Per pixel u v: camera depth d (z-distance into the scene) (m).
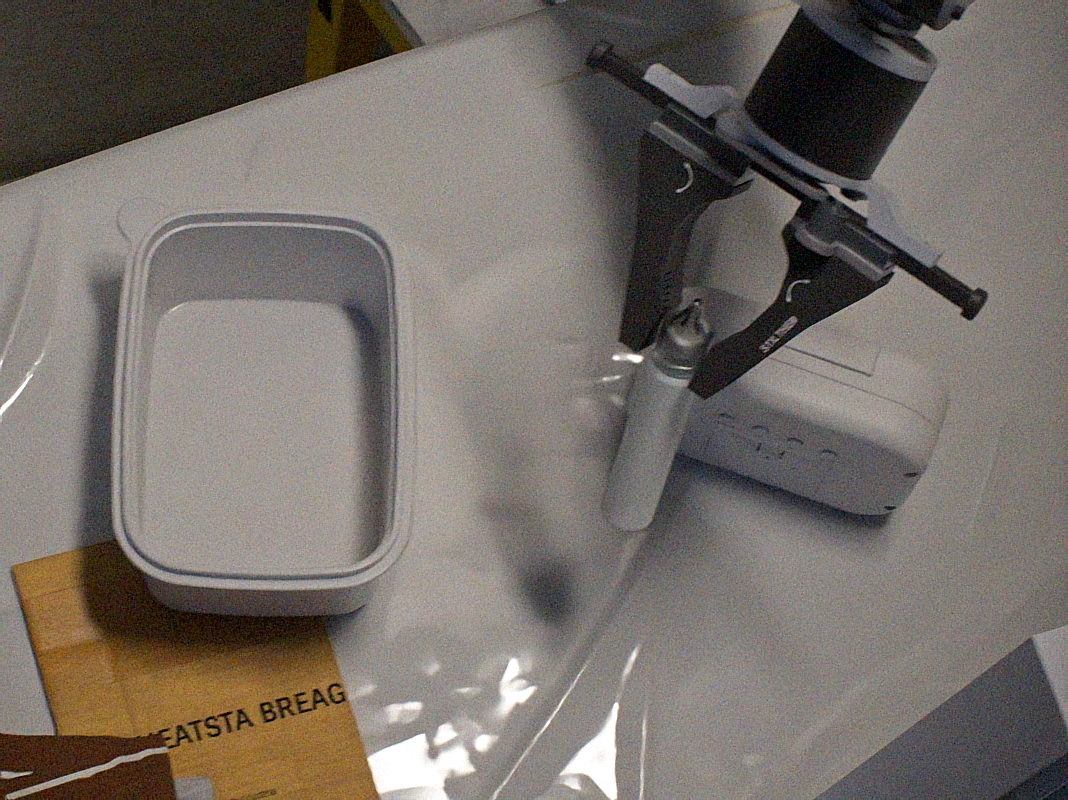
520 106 1.368
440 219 1.338
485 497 1.281
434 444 1.290
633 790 1.226
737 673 1.252
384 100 1.367
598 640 1.253
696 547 1.276
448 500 1.279
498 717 1.237
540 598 1.262
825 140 1.035
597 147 1.359
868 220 1.055
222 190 1.338
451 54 1.383
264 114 1.358
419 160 1.351
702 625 1.261
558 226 1.340
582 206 1.345
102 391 1.292
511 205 1.343
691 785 1.229
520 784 1.224
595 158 1.356
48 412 1.286
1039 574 1.279
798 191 1.065
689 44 1.390
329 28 1.823
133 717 1.223
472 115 1.365
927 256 1.047
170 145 1.346
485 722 1.236
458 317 1.317
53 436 1.281
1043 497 1.296
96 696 1.226
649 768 1.231
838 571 1.275
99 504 1.268
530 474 1.286
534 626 1.256
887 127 1.039
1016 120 1.379
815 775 1.233
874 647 1.261
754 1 1.405
